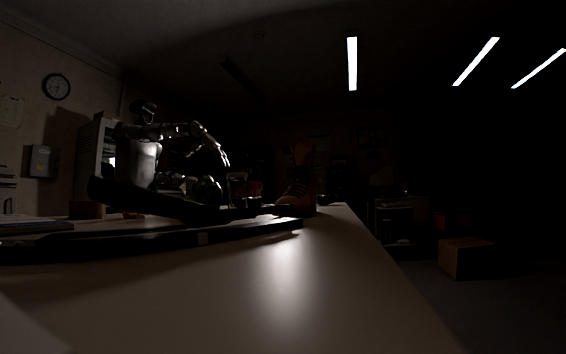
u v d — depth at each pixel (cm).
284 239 25.3
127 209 17.2
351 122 424.7
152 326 6.6
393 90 329.2
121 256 15.6
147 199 18.8
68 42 146.4
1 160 97.5
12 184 79.5
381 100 372.2
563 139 225.1
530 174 267.9
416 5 148.0
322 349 5.8
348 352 5.5
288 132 459.4
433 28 173.6
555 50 130.9
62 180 157.9
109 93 212.0
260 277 13.0
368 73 282.1
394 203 211.6
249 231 27.7
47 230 20.8
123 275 11.5
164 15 157.4
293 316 8.2
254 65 263.5
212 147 76.3
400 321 6.8
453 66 235.8
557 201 250.5
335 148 429.5
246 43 217.4
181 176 106.4
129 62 216.9
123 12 139.7
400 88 320.0
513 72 212.1
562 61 146.3
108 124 169.9
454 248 140.1
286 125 462.0
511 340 54.2
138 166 83.7
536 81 213.9
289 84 319.5
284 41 217.3
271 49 231.3
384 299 8.9
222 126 497.2
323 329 7.0
